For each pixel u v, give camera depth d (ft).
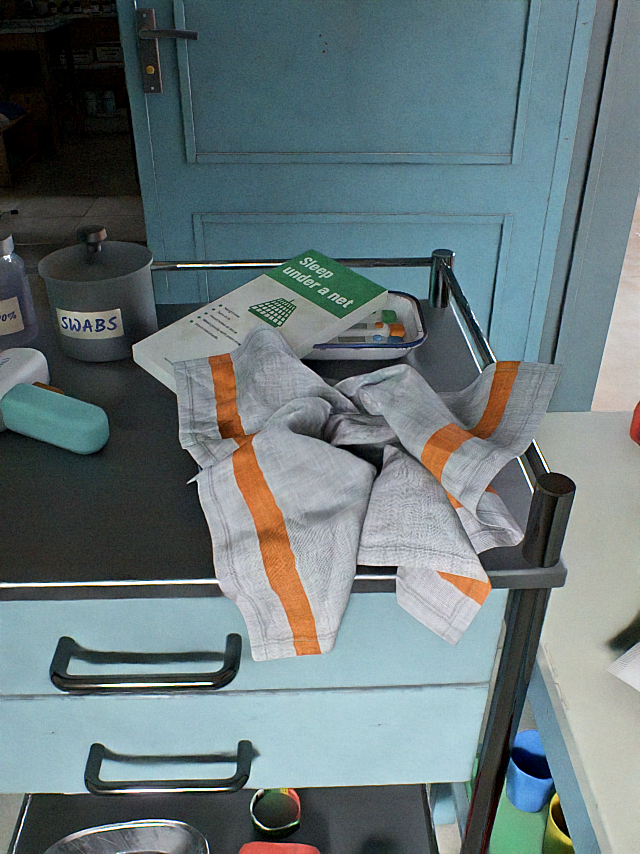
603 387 7.617
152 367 2.000
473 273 6.144
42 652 1.610
